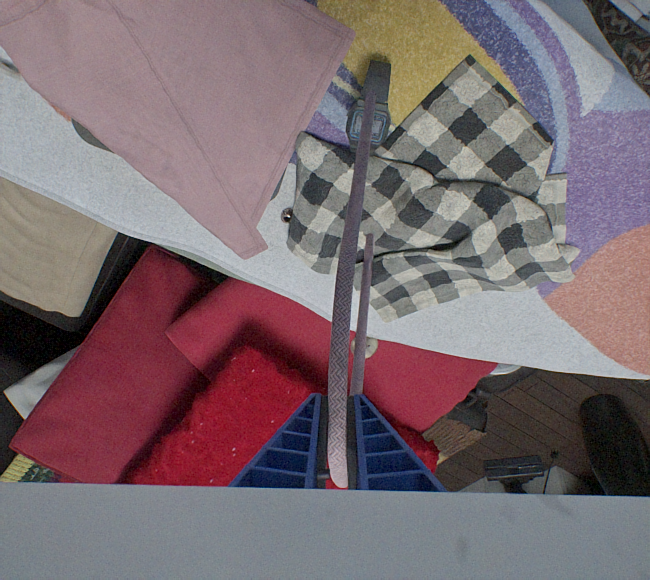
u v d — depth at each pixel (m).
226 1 0.422
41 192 0.565
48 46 0.454
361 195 0.200
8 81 0.493
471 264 0.497
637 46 1.191
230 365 0.655
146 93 0.477
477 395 1.102
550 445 2.106
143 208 0.562
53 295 0.853
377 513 0.065
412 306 0.593
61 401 0.742
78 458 0.739
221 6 0.424
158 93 0.475
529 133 0.452
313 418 0.141
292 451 0.122
